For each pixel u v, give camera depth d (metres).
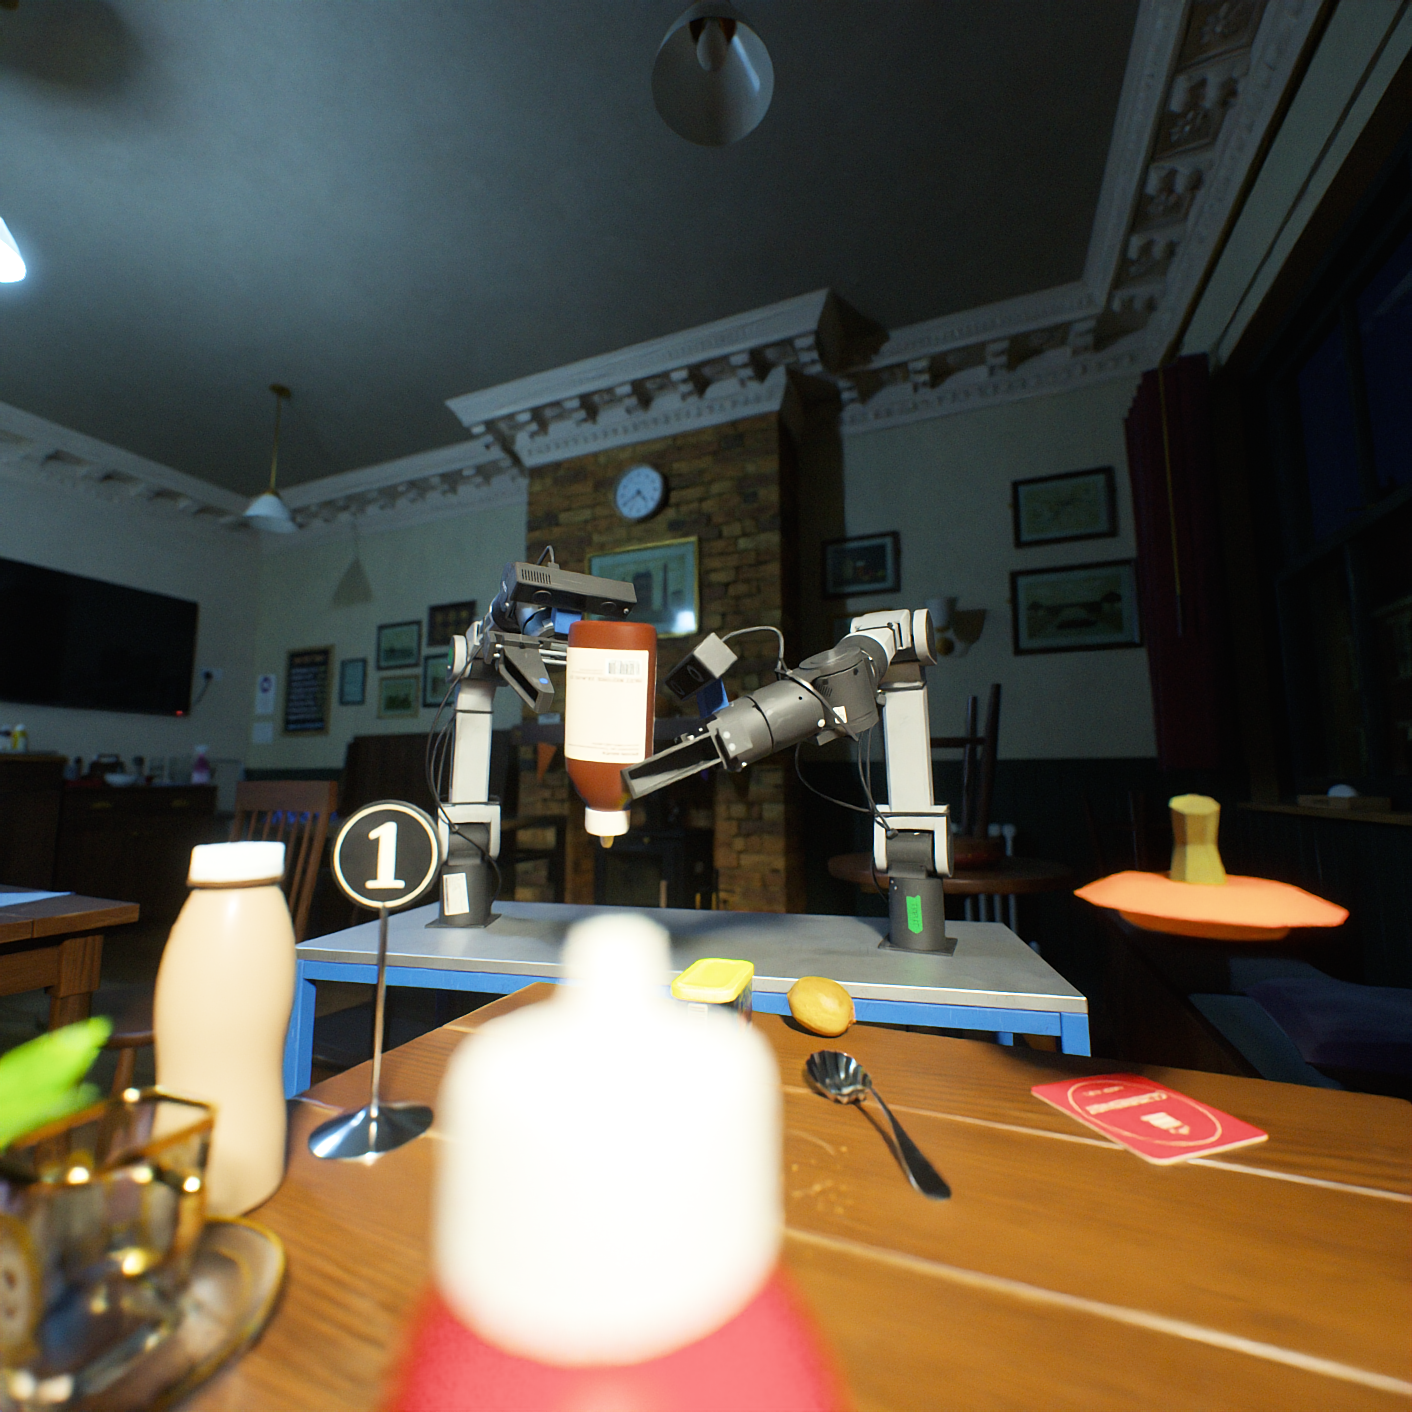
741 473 3.239
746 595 3.172
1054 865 1.650
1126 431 2.615
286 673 4.976
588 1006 0.081
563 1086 0.073
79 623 4.133
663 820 3.403
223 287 2.793
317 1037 2.024
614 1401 0.063
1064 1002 0.654
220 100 2.027
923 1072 0.476
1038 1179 0.349
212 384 3.474
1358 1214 0.320
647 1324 0.065
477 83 1.978
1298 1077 0.955
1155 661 2.314
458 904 0.968
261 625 5.173
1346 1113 0.417
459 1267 0.072
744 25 1.269
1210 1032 1.256
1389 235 1.585
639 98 2.022
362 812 0.417
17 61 1.917
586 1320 0.064
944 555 3.183
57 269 2.694
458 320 2.994
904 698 0.847
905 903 0.835
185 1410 0.221
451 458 4.149
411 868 0.415
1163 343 2.770
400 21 1.817
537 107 2.049
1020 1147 0.379
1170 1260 0.290
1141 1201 0.330
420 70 1.942
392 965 0.821
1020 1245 0.299
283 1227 0.311
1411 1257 0.291
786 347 3.034
